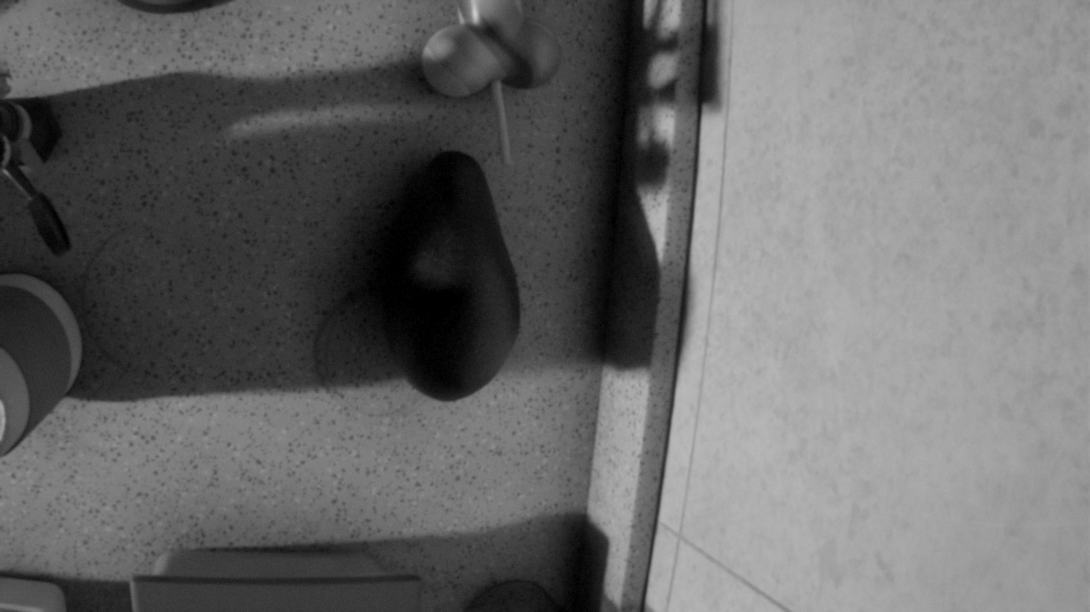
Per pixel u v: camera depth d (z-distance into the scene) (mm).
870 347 281
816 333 310
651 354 395
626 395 414
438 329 328
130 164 330
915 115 259
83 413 335
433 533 416
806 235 316
